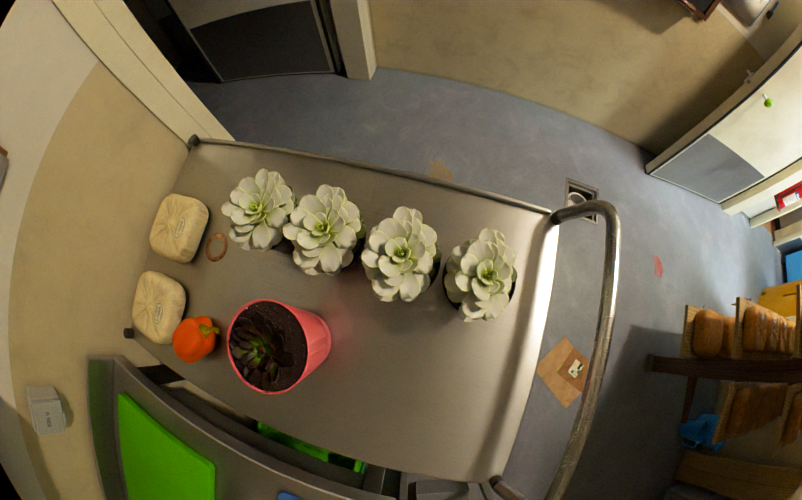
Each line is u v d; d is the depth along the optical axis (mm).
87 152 250
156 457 288
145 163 410
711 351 743
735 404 453
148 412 330
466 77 1579
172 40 1521
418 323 434
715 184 1268
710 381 1123
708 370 734
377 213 479
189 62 1786
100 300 333
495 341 427
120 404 308
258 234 361
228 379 399
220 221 473
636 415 1114
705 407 1073
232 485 310
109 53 207
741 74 585
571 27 993
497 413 397
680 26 643
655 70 966
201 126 543
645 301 1284
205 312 428
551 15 975
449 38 1315
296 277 449
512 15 1057
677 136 1283
